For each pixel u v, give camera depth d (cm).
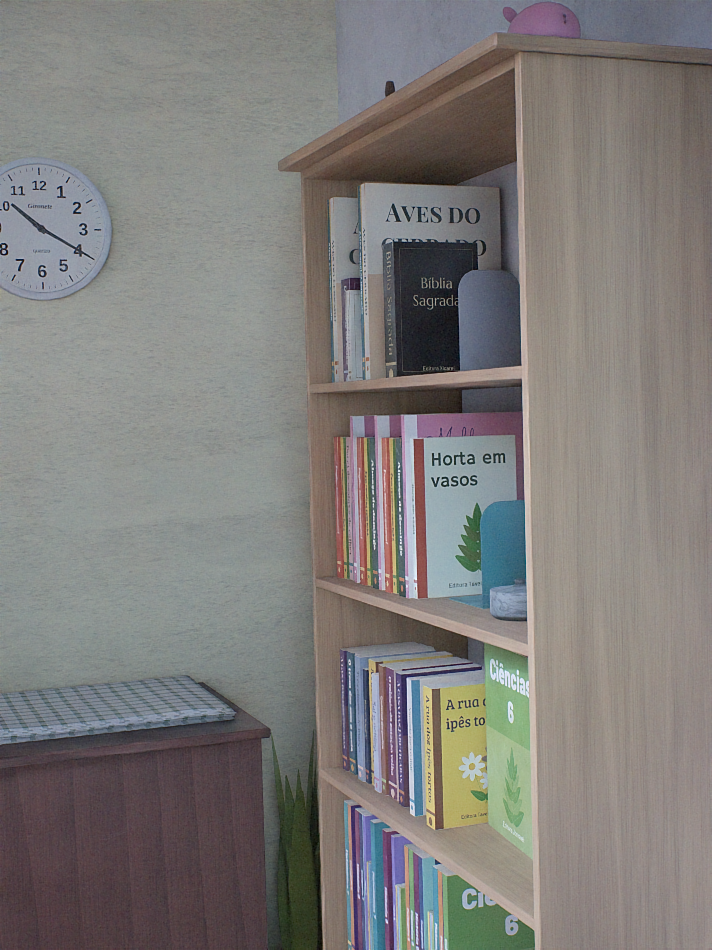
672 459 167.8
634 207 165.0
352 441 225.5
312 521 235.2
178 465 288.0
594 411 163.8
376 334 217.1
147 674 286.9
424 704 201.9
